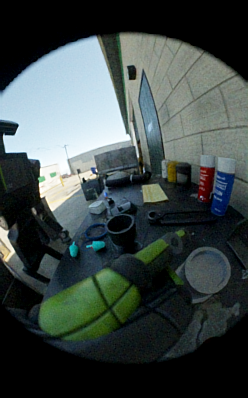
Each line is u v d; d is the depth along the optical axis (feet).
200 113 0.894
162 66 0.755
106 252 0.764
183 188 1.563
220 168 0.646
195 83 0.537
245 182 0.563
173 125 1.950
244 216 0.602
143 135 6.649
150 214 1.083
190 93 0.794
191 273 0.309
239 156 0.559
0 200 0.422
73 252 0.697
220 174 0.662
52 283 0.440
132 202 1.544
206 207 0.994
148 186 1.991
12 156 0.593
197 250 0.376
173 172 1.886
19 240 0.766
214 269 0.267
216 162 1.014
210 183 0.935
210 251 0.343
